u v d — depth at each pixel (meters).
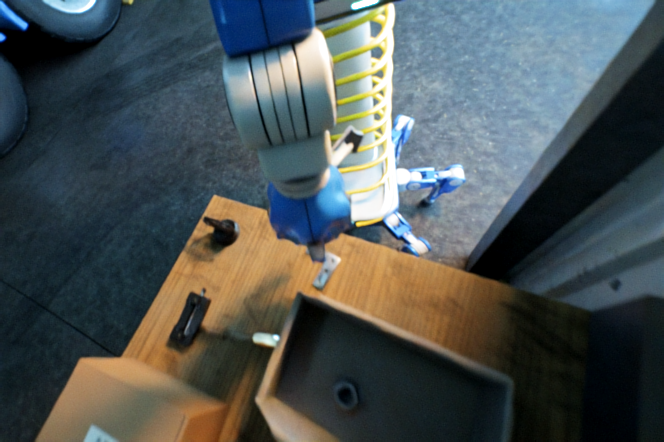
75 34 2.794
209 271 0.588
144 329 0.578
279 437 0.333
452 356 0.317
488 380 0.340
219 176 1.847
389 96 0.909
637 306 0.326
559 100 1.416
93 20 2.885
